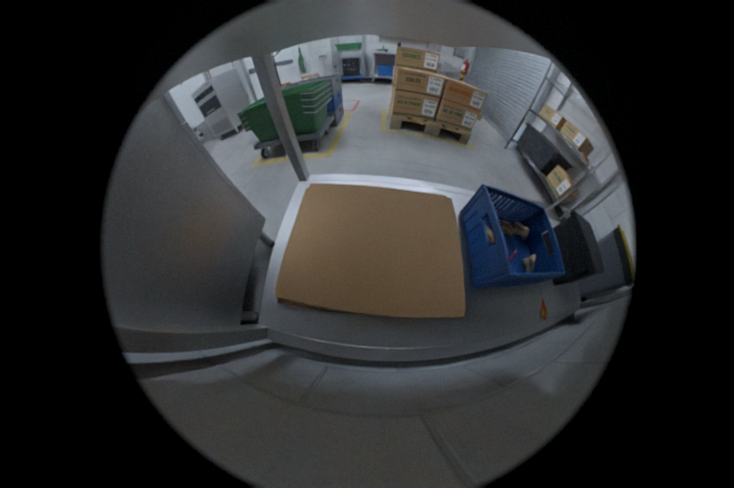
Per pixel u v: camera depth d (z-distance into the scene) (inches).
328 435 3.54
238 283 16.41
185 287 7.92
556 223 21.43
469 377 9.18
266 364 9.66
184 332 4.18
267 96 9.10
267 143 33.25
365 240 17.00
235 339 8.96
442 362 14.50
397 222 17.93
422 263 15.99
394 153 37.88
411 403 6.85
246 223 17.67
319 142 37.43
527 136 31.64
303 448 2.29
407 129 45.03
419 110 36.45
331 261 16.05
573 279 10.66
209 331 6.46
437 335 14.33
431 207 18.92
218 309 12.22
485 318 14.67
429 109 35.34
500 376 7.40
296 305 14.45
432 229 17.63
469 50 41.57
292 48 45.26
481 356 13.75
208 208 10.73
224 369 5.87
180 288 7.27
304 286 14.96
